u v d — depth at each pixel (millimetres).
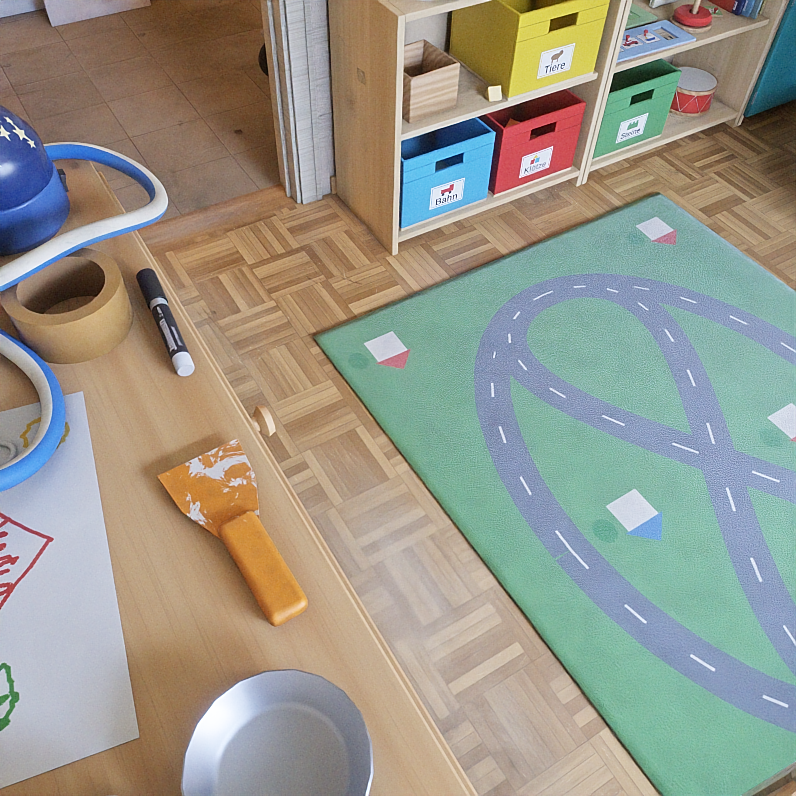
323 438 1734
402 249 2160
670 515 1619
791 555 1565
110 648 507
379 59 1772
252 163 2408
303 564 550
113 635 513
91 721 478
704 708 1366
